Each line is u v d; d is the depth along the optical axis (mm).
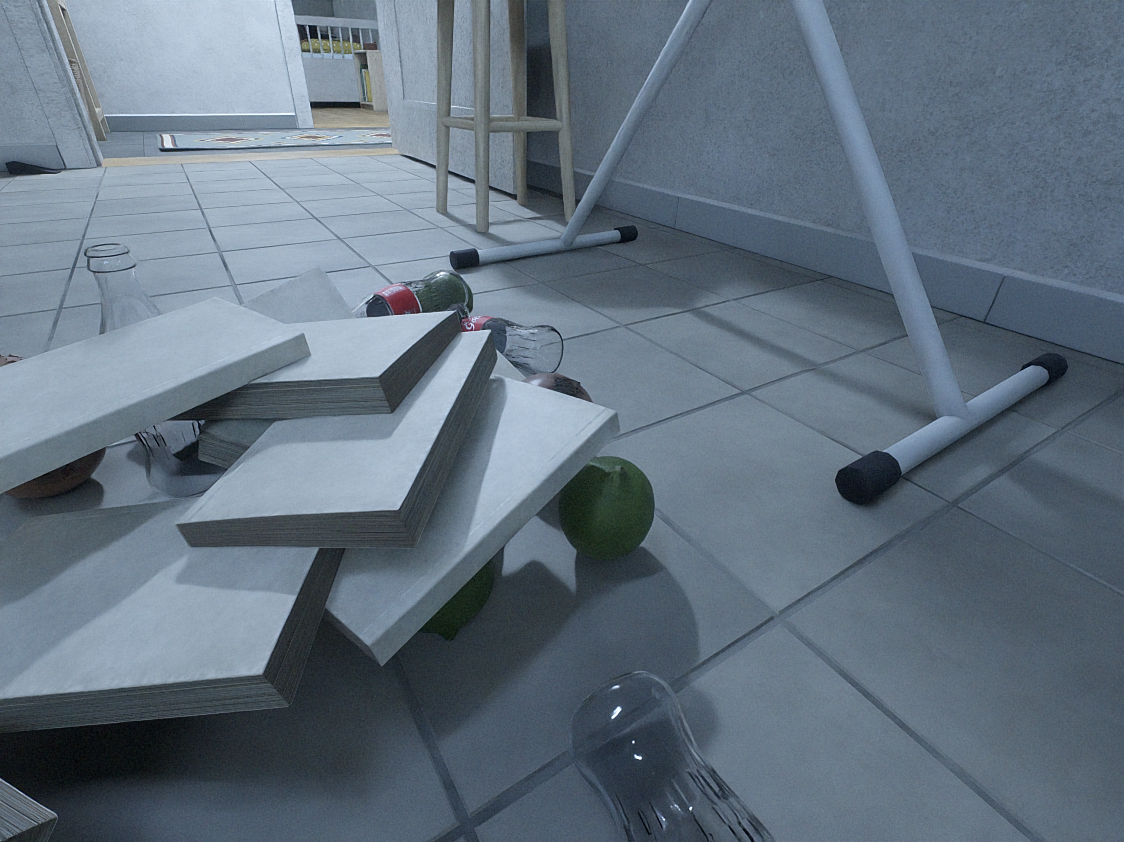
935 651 309
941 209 759
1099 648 313
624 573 353
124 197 1325
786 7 865
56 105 1590
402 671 293
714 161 1055
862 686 292
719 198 1067
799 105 888
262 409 307
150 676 197
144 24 2529
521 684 287
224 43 2704
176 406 274
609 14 1184
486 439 317
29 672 206
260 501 241
